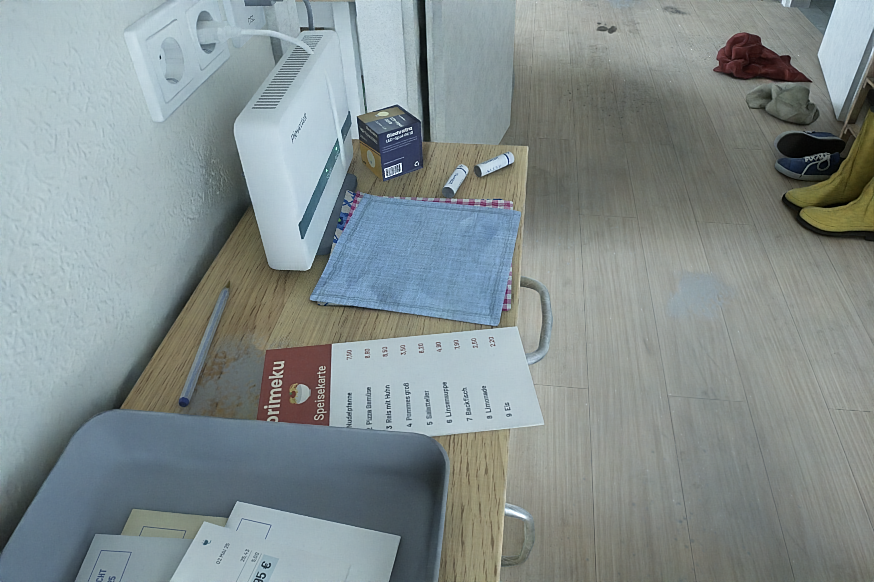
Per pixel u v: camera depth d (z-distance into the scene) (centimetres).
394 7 152.5
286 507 40.0
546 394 152.1
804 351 159.3
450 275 56.9
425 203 65.9
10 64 36.5
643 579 117.2
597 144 244.6
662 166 230.7
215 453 42.0
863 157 192.6
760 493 129.6
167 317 56.5
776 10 364.7
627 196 216.2
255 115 48.0
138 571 36.3
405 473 40.8
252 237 62.9
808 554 119.1
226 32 56.7
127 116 48.4
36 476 41.2
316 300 54.9
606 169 230.2
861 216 189.8
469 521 39.2
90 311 45.8
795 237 195.9
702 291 178.0
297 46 59.0
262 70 72.8
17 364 39.0
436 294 55.0
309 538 37.6
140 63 48.4
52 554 36.7
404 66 162.4
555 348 163.4
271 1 64.4
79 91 42.7
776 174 224.5
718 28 341.8
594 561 120.4
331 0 160.0
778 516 125.5
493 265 57.8
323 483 41.2
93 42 43.7
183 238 58.3
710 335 164.9
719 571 117.6
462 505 40.0
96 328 46.6
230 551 36.7
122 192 48.6
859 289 176.4
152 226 53.1
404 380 47.9
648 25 347.1
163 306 55.7
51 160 40.7
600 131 252.7
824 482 130.8
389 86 168.0
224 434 40.9
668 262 188.4
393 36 157.4
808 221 197.3
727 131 250.1
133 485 41.4
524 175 70.1
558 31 342.7
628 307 174.2
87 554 37.1
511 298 54.8
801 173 219.3
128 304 50.5
